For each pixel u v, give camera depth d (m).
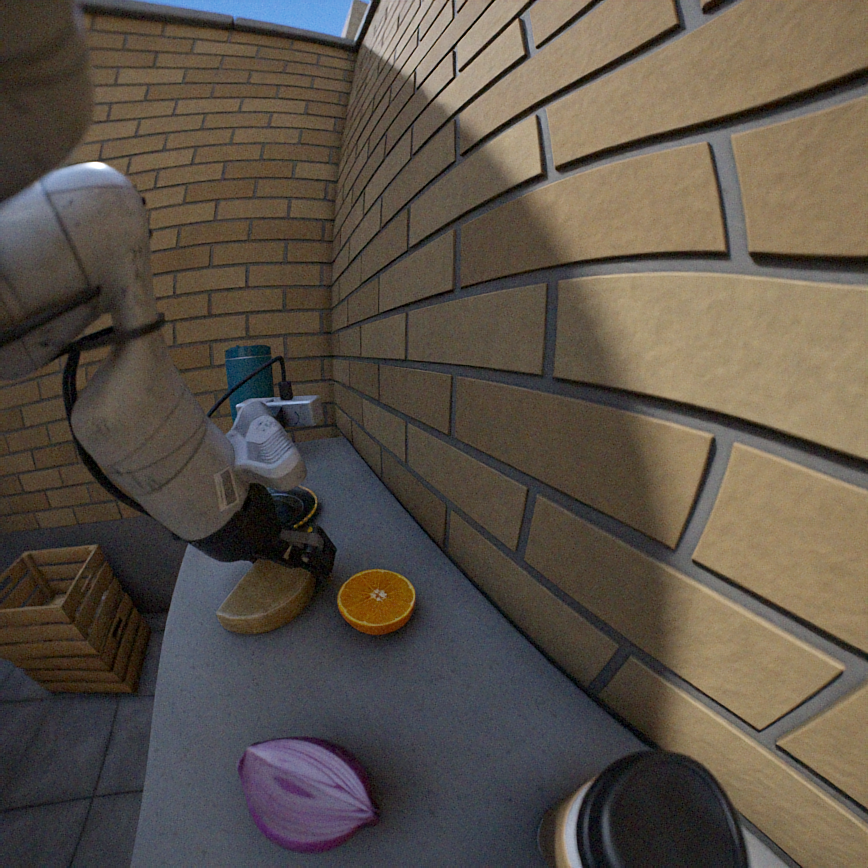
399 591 0.242
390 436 0.462
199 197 0.491
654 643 0.116
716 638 0.081
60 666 0.236
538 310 0.176
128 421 0.085
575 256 0.142
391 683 0.178
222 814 0.051
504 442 0.228
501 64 0.115
